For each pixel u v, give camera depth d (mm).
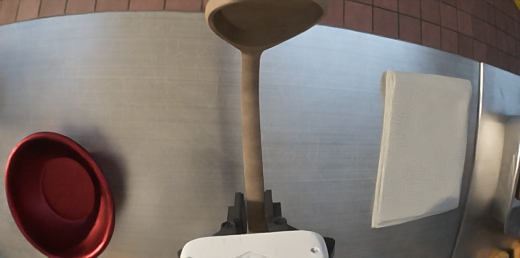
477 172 506
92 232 338
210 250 206
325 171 422
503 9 1636
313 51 397
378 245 464
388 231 465
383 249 468
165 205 377
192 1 1187
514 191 465
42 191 331
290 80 395
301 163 413
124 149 357
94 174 339
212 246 209
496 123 507
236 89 381
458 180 485
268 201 273
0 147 307
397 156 440
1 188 311
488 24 1596
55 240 318
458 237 519
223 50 371
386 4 1391
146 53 349
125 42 341
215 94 375
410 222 474
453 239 514
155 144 366
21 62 304
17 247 325
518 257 561
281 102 396
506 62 1680
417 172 456
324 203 429
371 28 1386
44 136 279
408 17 1430
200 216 390
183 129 372
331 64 405
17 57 300
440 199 476
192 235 390
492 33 1614
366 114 427
